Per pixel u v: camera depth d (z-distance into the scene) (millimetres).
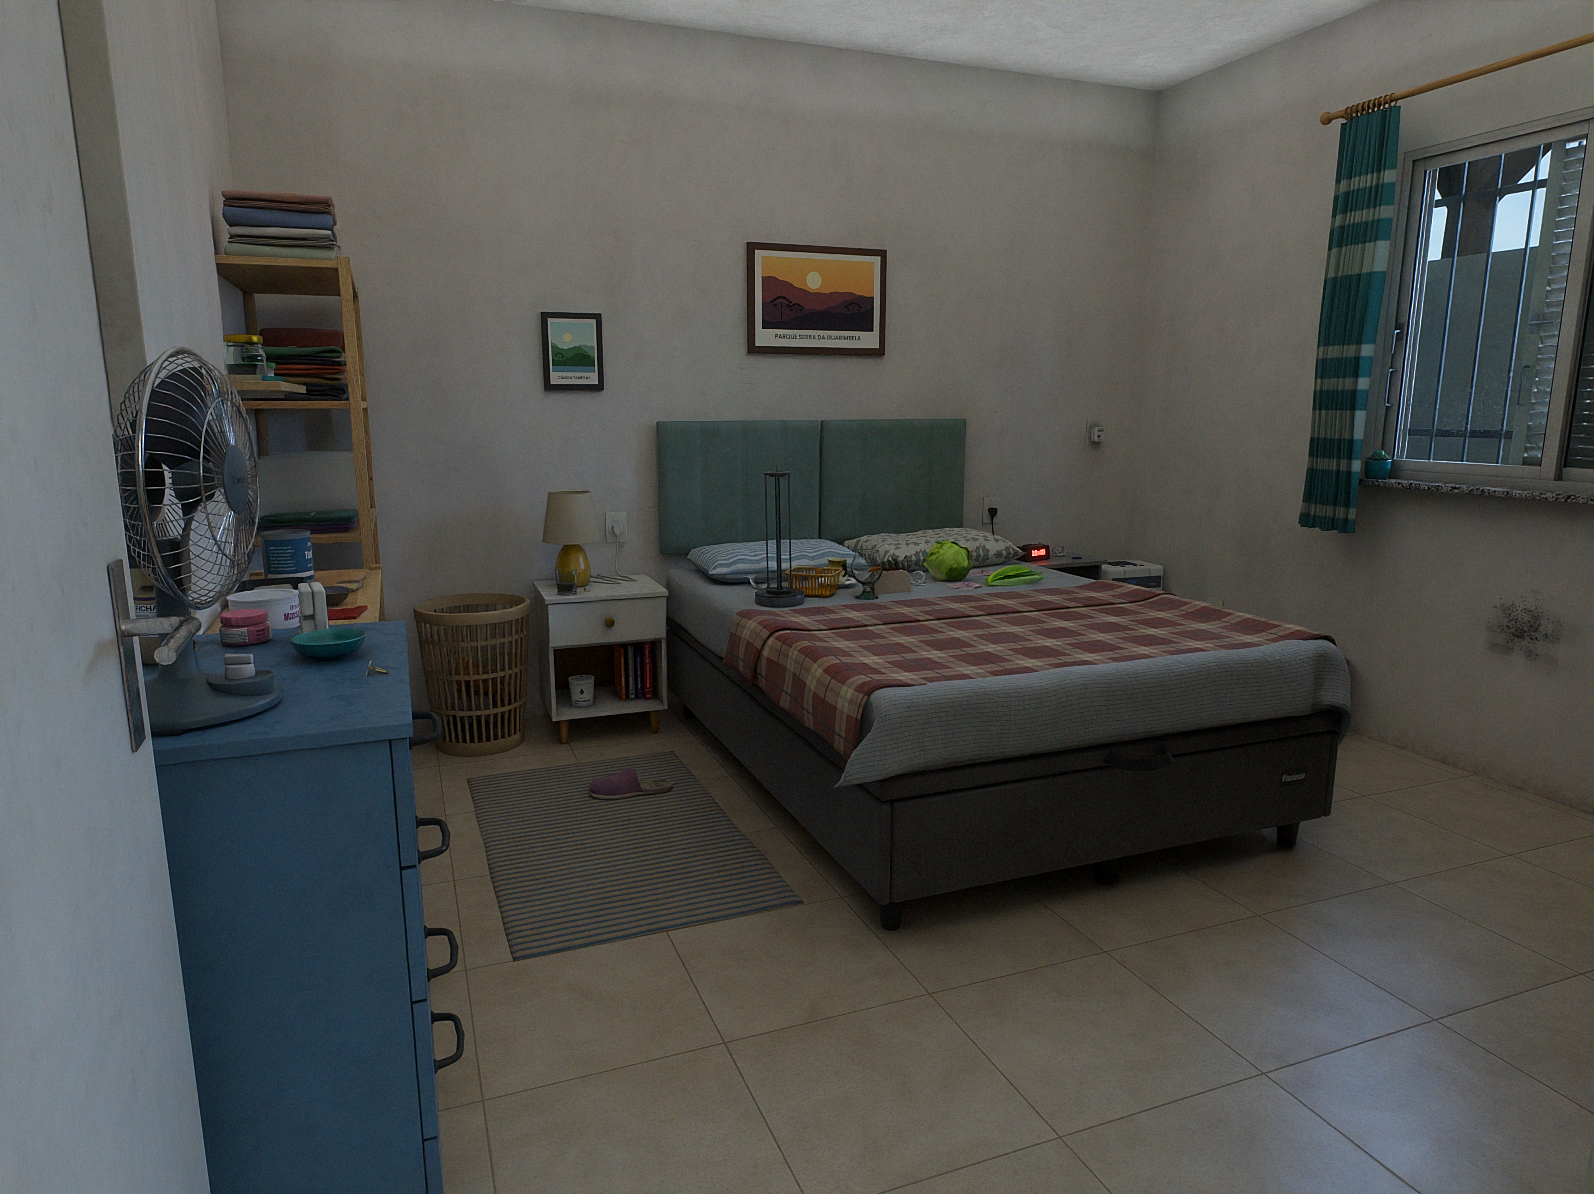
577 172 3647
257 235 2662
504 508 3765
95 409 872
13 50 731
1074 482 4676
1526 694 3174
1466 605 3333
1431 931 2354
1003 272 4346
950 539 3874
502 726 3736
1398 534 3542
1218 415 4275
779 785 2836
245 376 1850
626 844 2810
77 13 1530
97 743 800
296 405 2701
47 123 799
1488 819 2984
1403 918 2413
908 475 4278
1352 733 3760
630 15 3579
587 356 3758
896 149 4071
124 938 831
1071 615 3038
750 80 3812
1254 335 4068
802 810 2679
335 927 1165
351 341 2720
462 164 3506
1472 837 2861
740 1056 1907
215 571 2096
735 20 3627
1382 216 3329
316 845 1141
